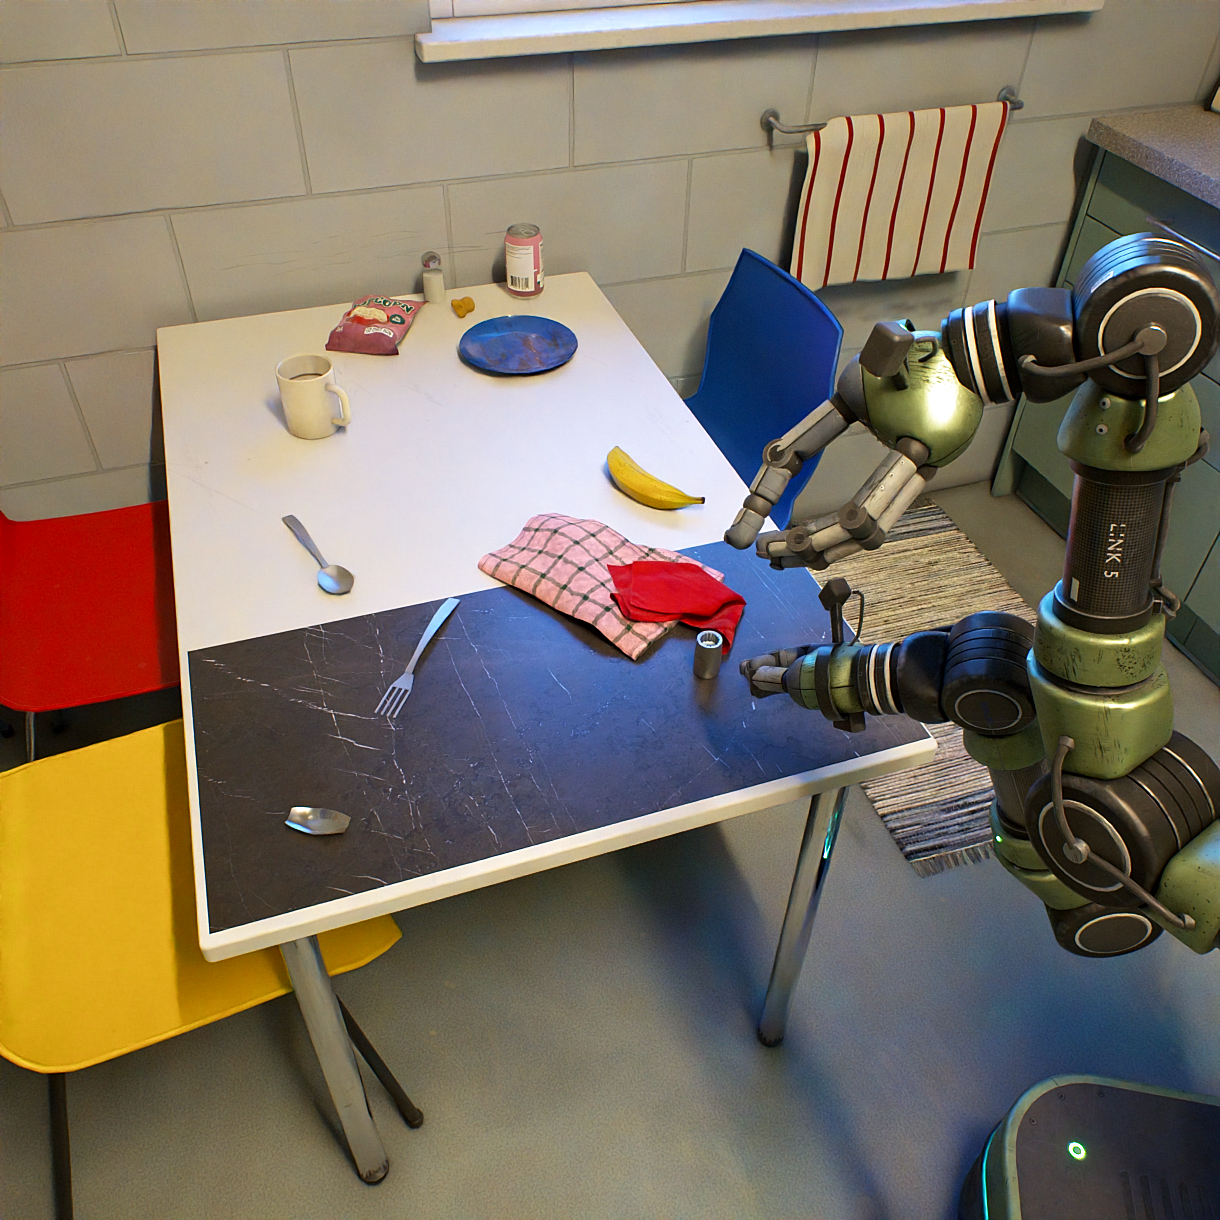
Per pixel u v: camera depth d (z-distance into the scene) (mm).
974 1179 1377
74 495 1955
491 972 1716
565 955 1741
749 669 977
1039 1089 1334
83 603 1685
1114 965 1745
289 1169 1490
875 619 2350
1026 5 1898
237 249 1770
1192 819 695
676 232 2013
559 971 1719
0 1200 1454
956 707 827
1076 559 662
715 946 1758
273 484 1449
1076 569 664
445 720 1138
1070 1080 1343
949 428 610
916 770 2034
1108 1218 1225
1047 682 703
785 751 1115
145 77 1569
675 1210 1461
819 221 2002
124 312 1775
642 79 1809
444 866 1003
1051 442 2460
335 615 1258
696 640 1236
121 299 1760
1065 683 694
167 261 1746
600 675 1192
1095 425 599
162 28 1537
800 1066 1612
